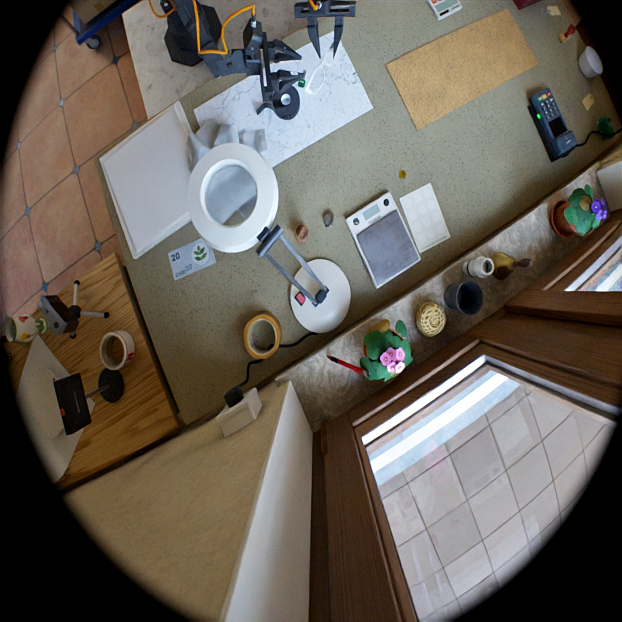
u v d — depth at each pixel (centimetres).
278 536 31.4
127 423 82.4
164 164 82.8
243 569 22.5
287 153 85.2
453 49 88.1
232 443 53.0
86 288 84.9
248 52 64.7
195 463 52.8
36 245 156.9
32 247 156.7
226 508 32.5
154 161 82.9
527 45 88.9
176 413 84.4
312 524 43.0
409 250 81.4
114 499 54.5
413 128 86.4
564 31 90.3
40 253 156.6
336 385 73.9
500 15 89.5
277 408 58.2
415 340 74.9
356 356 74.4
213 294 82.4
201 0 95.6
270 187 48.6
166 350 81.1
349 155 85.6
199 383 80.7
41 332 82.6
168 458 65.3
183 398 80.3
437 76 87.3
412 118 86.2
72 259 156.7
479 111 87.2
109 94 163.6
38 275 155.7
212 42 63.1
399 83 87.0
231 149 48.9
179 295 82.2
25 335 73.2
